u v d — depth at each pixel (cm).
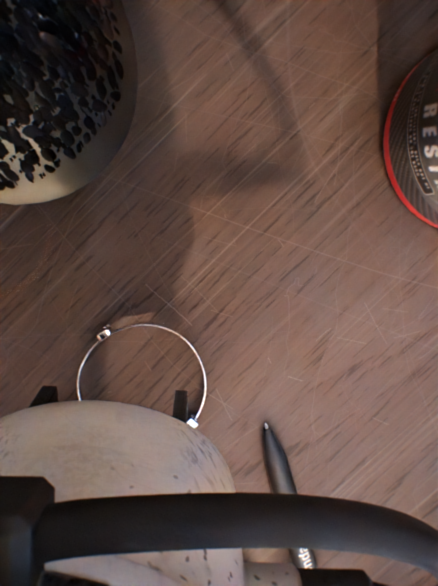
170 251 16.3
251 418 17.5
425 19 15.6
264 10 15.2
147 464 8.5
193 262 16.4
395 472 18.3
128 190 15.8
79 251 16.1
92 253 16.1
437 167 13.0
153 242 16.2
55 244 16.0
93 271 16.2
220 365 17.1
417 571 19.2
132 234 16.1
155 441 9.2
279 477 16.9
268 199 16.2
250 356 17.1
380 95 15.9
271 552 18.5
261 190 16.1
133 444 8.9
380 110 16.0
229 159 15.9
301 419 17.7
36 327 16.4
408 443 18.2
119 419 9.6
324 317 17.1
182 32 15.1
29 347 16.5
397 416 17.9
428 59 14.3
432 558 5.9
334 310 17.0
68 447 8.5
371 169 16.3
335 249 16.7
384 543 5.4
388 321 17.3
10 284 16.1
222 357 17.1
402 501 18.6
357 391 17.6
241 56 15.4
